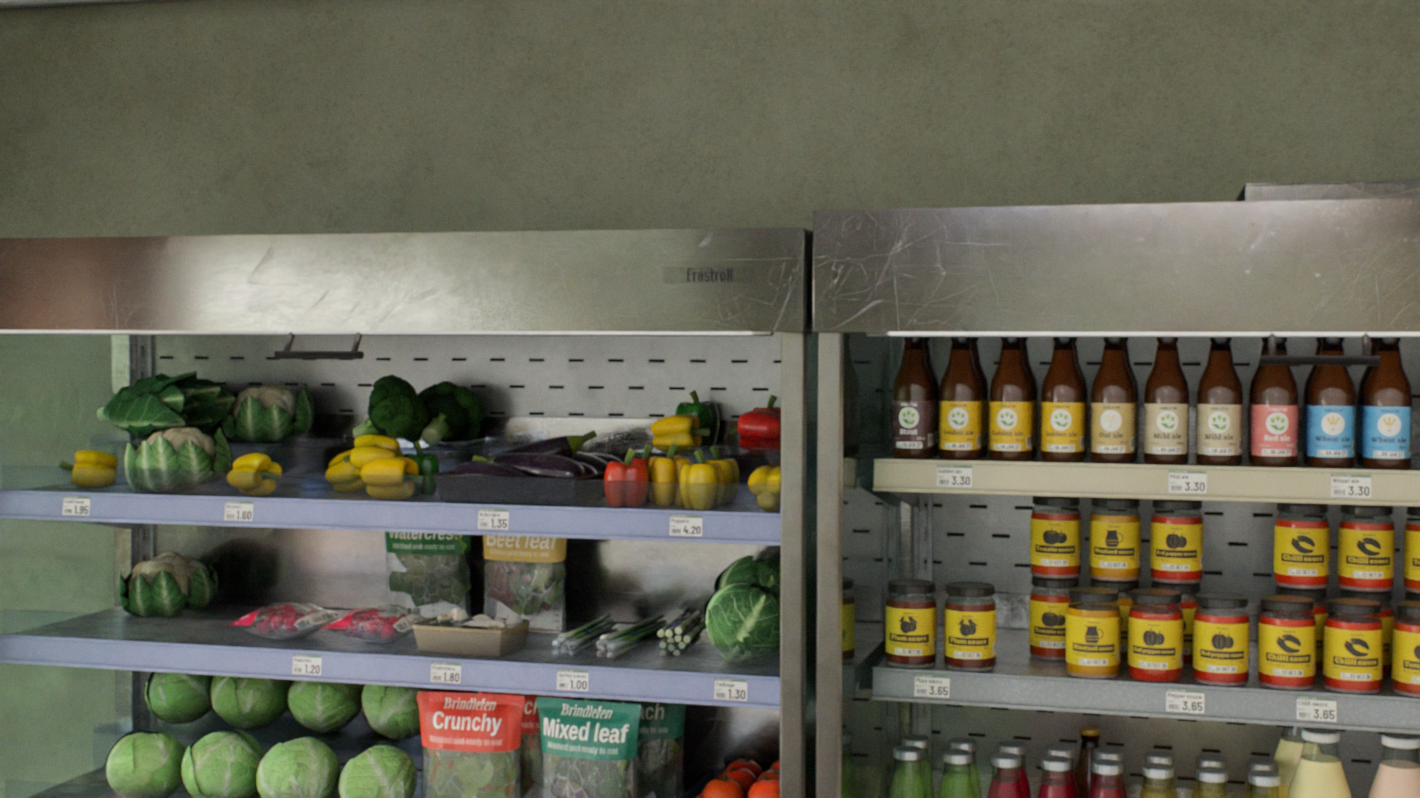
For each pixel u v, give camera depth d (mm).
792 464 2291
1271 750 2745
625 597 3029
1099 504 2539
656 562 3011
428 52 3308
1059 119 2992
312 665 2734
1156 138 2950
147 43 3472
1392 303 2066
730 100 3150
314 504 2726
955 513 2866
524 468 2709
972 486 2439
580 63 3226
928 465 2459
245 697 3058
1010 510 2842
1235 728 2758
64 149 3533
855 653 2430
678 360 2987
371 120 3345
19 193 3565
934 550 2878
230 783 2852
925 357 2564
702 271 2296
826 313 2252
